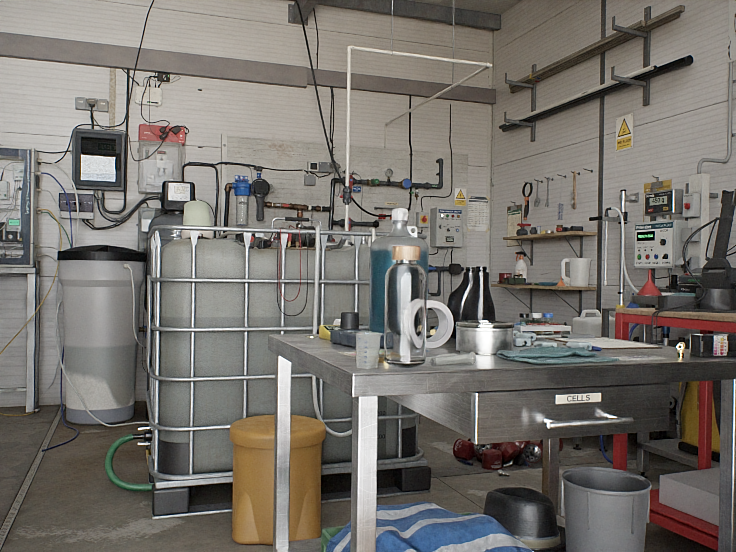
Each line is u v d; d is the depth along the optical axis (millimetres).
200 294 2734
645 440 3302
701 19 3815
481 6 5705
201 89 5207
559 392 1272
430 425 4392
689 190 3565
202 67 5123
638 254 3833
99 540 2448
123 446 3758
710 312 2373
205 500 2892
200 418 2739
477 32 5948
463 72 5908
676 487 2419
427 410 1418
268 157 5324
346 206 3748
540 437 1260
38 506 2789
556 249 5080
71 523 2608
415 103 5767
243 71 5222
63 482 3108
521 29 5571
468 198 5934
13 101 4786
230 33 5265
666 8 4065
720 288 2421
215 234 5221
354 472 1176
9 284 4789
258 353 2812
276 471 1782
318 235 2824
